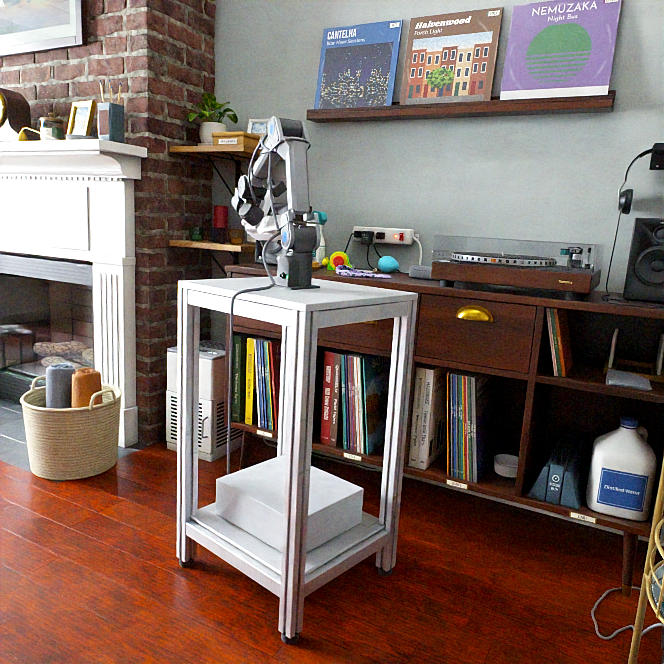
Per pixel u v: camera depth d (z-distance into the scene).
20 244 2.507
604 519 1.507
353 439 1.862
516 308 1.540
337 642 1.316
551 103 1.752
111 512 1.830
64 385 2.100
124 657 1.237
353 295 1.331
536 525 1.896
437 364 1.667
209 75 2.390
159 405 2.397
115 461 2.182
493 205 1.949
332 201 2.236
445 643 1.332
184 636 1.309
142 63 2.110
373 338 1.755
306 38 2.193
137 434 2.387
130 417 2.340
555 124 1.824
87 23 2.209
